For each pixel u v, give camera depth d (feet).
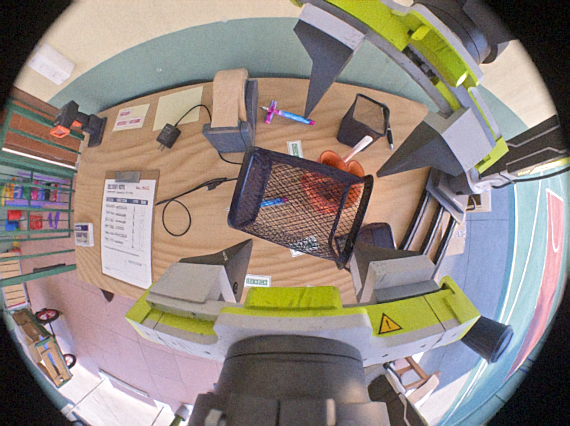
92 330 3.441
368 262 0.289
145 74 1.032
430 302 0.202
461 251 2.552
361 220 0.379
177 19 0.612
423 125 0.320
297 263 1.188
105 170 1.195
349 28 0.193
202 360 3.495
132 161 1.199
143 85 1.161
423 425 0.254
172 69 1.071
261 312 0.176
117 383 3.363
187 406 3.374
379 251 0.321
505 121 0.935
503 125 1.017
